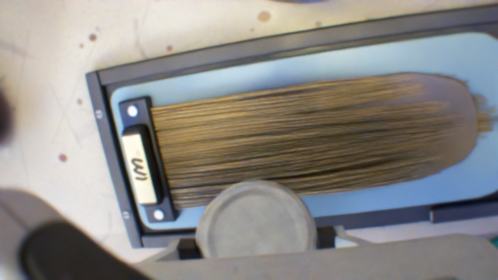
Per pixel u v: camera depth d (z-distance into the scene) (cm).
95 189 35.3
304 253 17.8
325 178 29.8
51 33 32.2
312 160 29.7
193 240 22.6
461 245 16.6
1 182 37.3
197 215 33.1
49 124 34.5
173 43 30.7
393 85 27.4
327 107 28.5
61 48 32.4
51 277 5.7
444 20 25.8
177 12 30.0
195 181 31.7
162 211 32.5
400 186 29.5
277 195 22.6
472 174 28.2
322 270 16.2
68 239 6.8
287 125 29.3
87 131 33.9
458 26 25.7
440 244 17.0
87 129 33.9
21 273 5.5
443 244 17.0
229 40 29.9
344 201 30.5
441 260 15.7
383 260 16.4
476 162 28.0
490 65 26.1
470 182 28.4
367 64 27.7
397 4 27.1
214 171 31.2
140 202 31.2
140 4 30.3
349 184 29.9
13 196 6.7
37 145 35.3
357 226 31.4
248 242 21.7
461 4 26.2
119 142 33.2
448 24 25.8
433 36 26.5
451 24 25.7
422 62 27.0
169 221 32.7
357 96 28.0
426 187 29.1
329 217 31.6
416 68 27.1
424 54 26.8
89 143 34.2
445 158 28.1
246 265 17.2
